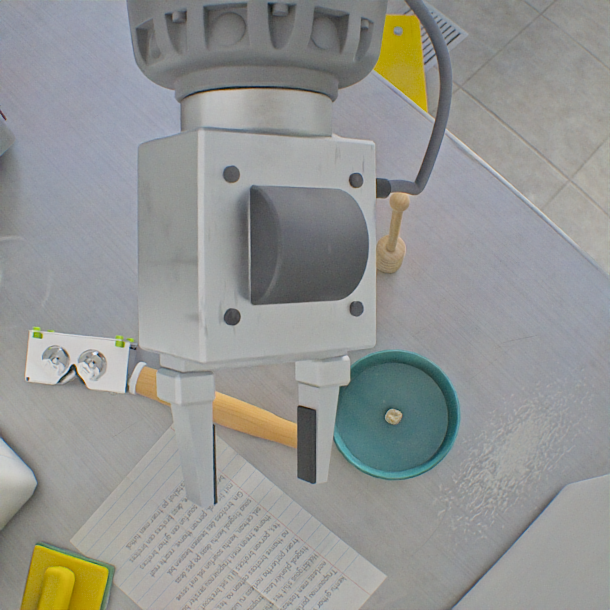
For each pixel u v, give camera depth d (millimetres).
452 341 559
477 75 1639
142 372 536
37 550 509
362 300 308
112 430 548
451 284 571
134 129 614
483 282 571
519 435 539
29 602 498
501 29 1673
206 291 269
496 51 1656
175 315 284
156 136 612
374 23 283
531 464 532
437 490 530
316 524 526
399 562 517
